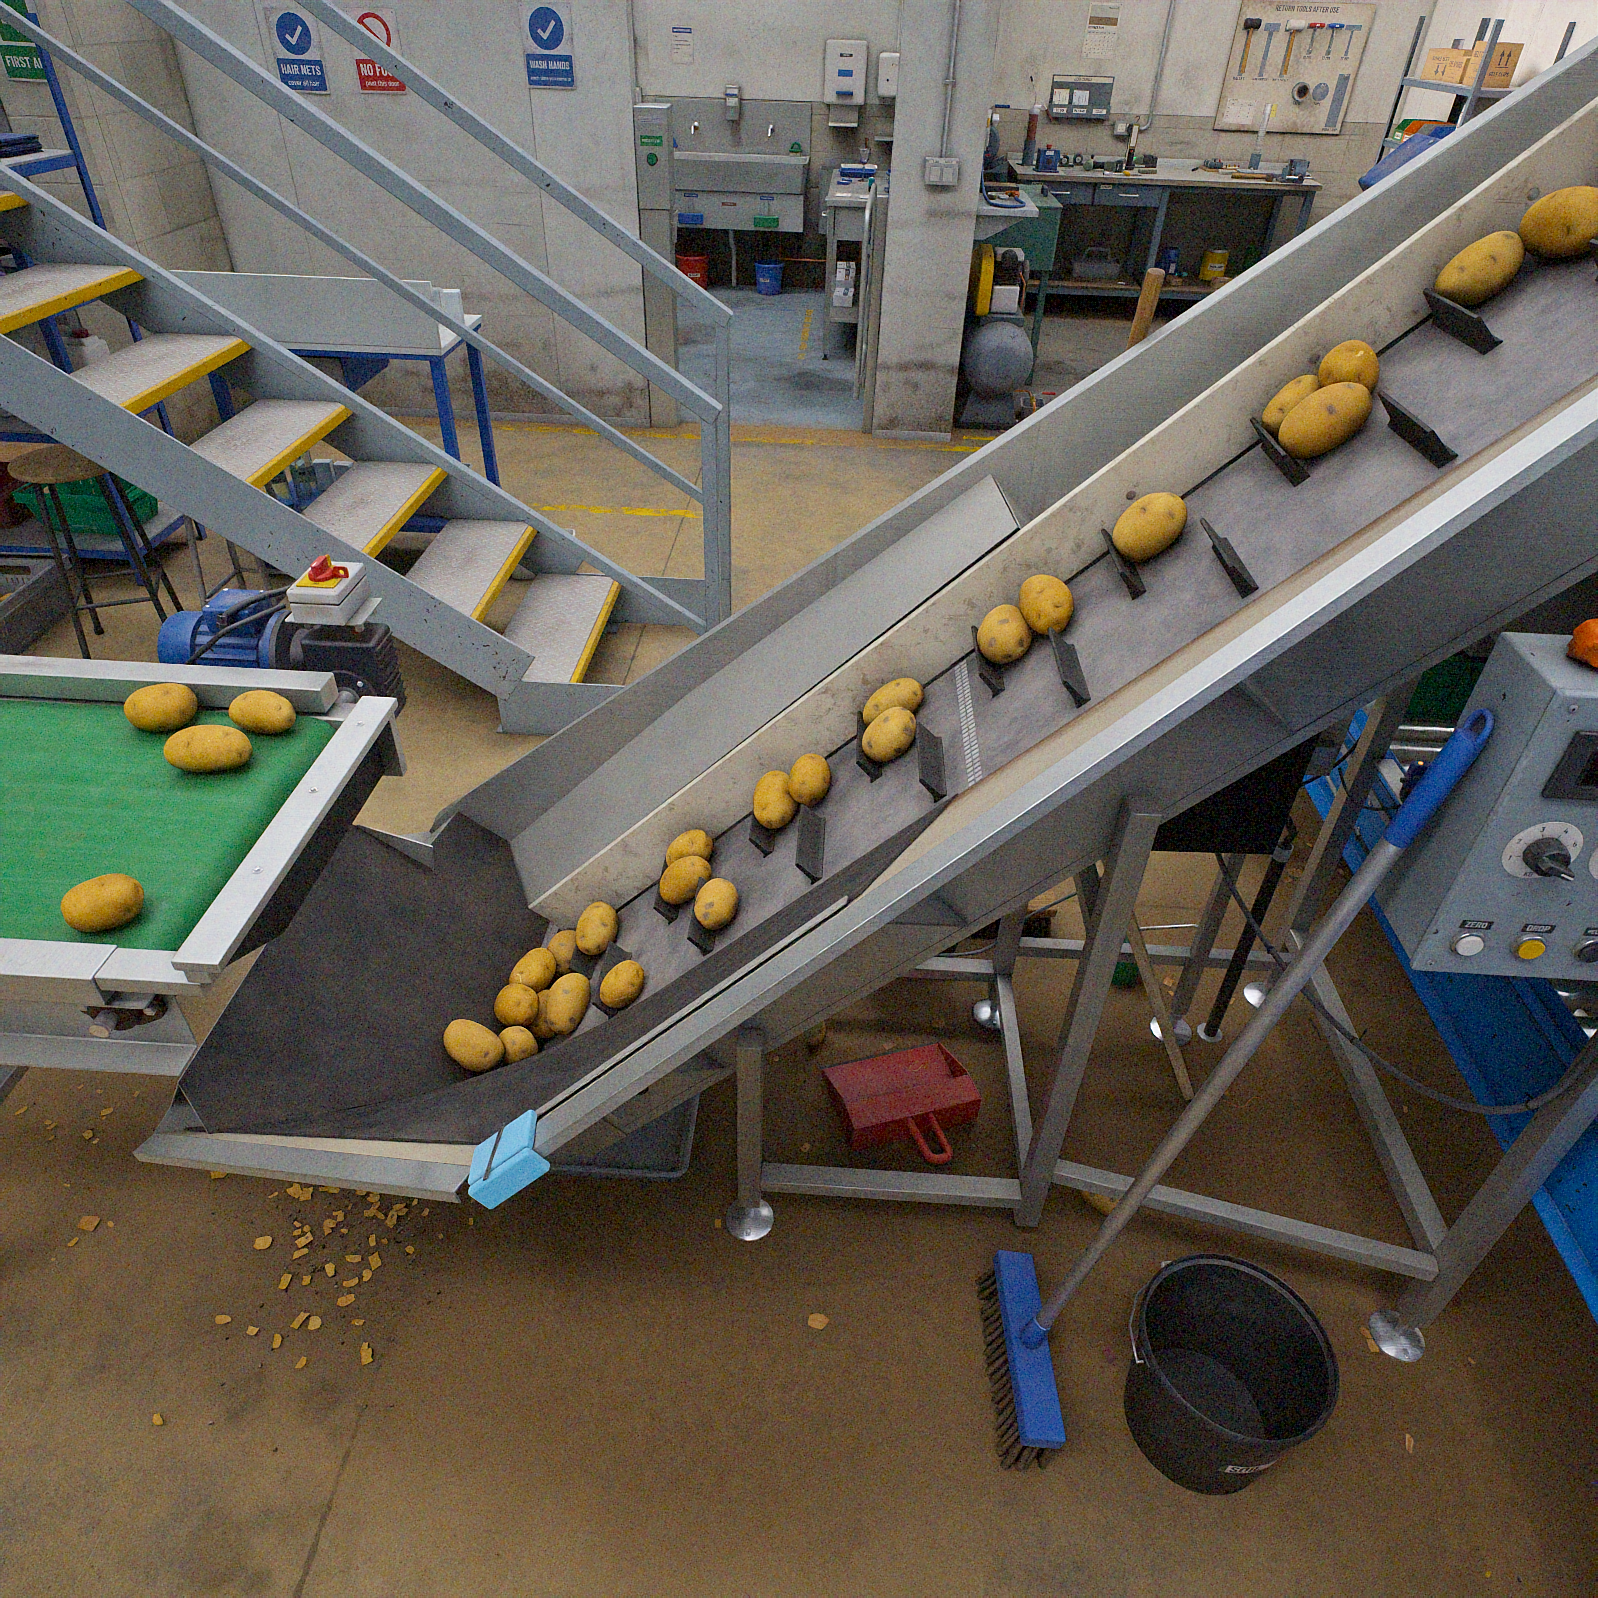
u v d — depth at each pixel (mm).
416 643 3052
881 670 1672
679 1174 1992
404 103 4689
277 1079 1512
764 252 8040
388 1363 1753
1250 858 2853
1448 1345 1825
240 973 2428
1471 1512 1623
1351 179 7540
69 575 3986
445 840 1997
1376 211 1370
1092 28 7101
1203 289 7459
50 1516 1568
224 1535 1555
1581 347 1091
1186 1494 1632
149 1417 1679
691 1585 1522
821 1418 1704
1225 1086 1294
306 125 2247
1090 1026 1575
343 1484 1612
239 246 5082
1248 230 7768
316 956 1672
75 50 4044
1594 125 1194
